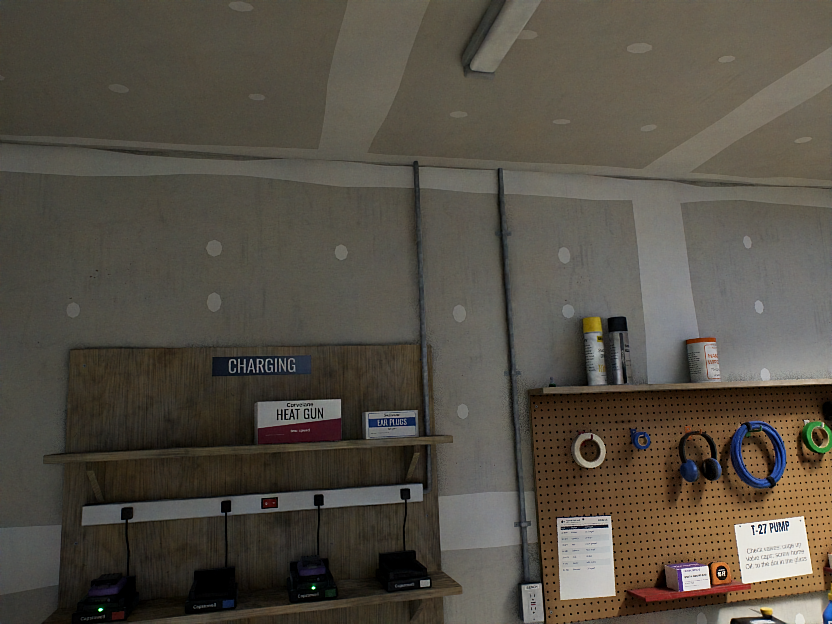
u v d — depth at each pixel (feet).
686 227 8.327
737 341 8.207
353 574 6.560
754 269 8.463
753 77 5.895
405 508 6.613
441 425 7.112
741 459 7.632
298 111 6.167
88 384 6.289
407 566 6.518
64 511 6.052
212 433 6.478
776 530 7.773
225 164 7.052
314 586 5.864
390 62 5.393
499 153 7.346
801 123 6.901
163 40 4.959
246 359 6.680
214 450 5.841
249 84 5.646
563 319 7.686
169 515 6.131
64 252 6.509
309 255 7.096
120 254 6.632
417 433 6.466
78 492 6.107
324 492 6.501
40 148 6.628
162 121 6.250
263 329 6.840
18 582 5.921
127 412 6.328
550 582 7.012
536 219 7.835
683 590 7.056
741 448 7.859
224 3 4.559
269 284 6.938
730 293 8.309
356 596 5.879
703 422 7.799
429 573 6.646
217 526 6.339
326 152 7.115
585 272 7.866
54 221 6.538
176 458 6.359
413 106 6.165
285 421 6.142
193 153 6.992
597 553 7.192
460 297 7.427
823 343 8.516
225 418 6.532
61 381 6.297
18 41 4.894
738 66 5.694
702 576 7.137
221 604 5.614
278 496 6.391
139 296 6.605
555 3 4.715
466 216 7.623
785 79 5.954
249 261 6.930
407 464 6.717
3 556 5.929
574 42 5.220
